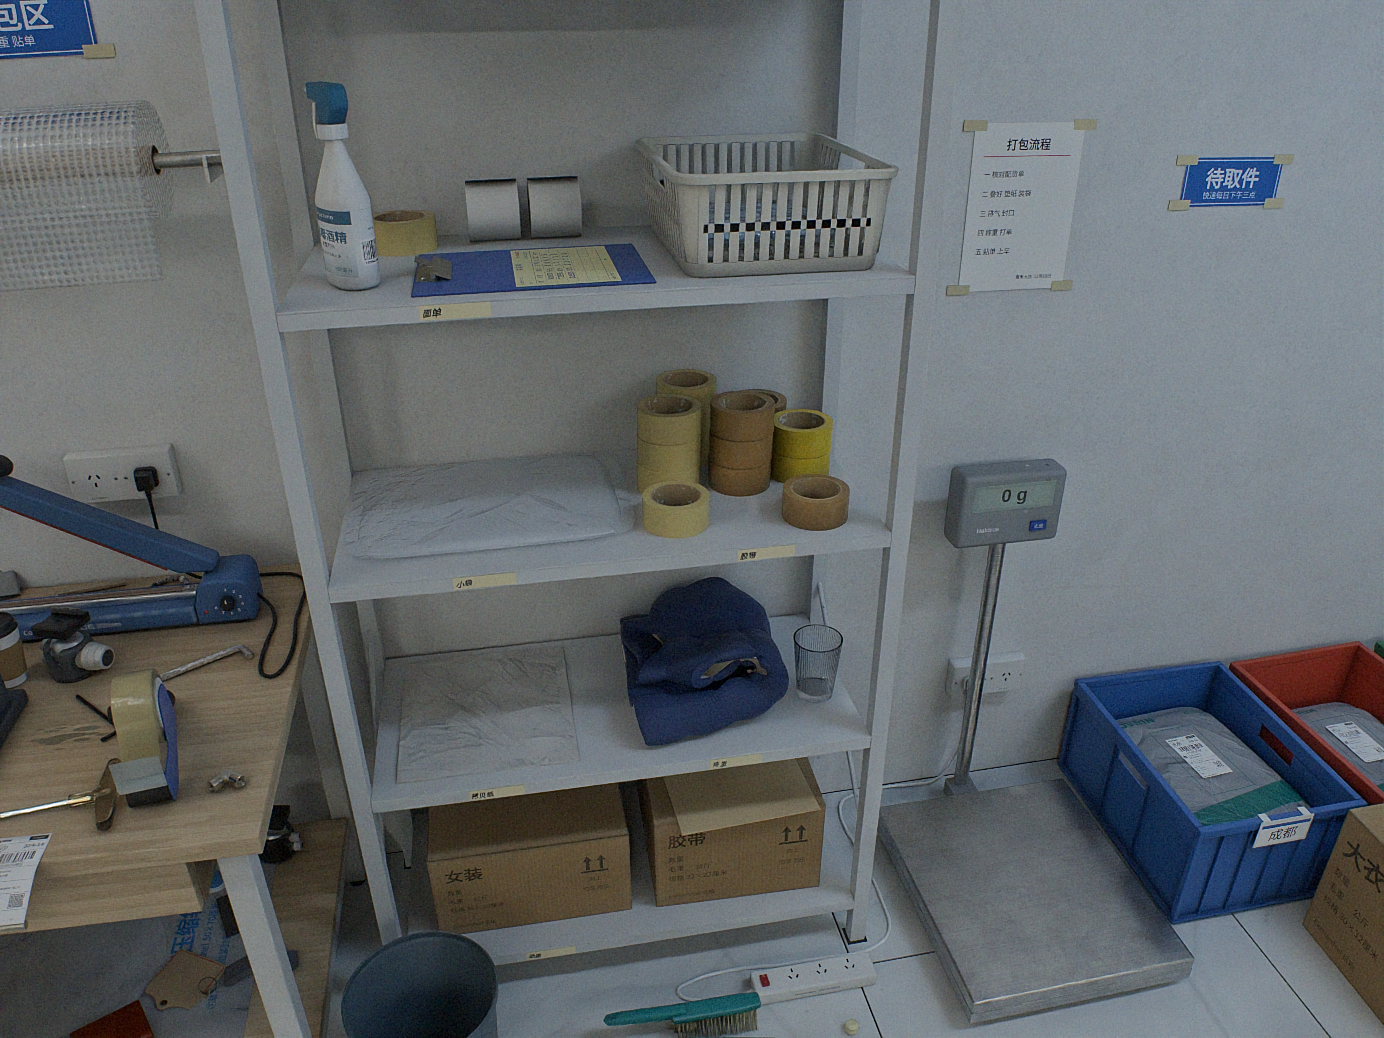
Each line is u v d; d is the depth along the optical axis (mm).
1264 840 1966
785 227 1383
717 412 1672
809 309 1855
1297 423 2187
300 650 1619
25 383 1646
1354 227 1994
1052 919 1971
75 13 1427
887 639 1695
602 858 1876
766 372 1895
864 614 2190
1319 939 1989
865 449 2008
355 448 1808
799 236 1393
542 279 1390
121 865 1242
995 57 1713
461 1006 1742
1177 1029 1837
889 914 2087
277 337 1287
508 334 1770
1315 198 1949
